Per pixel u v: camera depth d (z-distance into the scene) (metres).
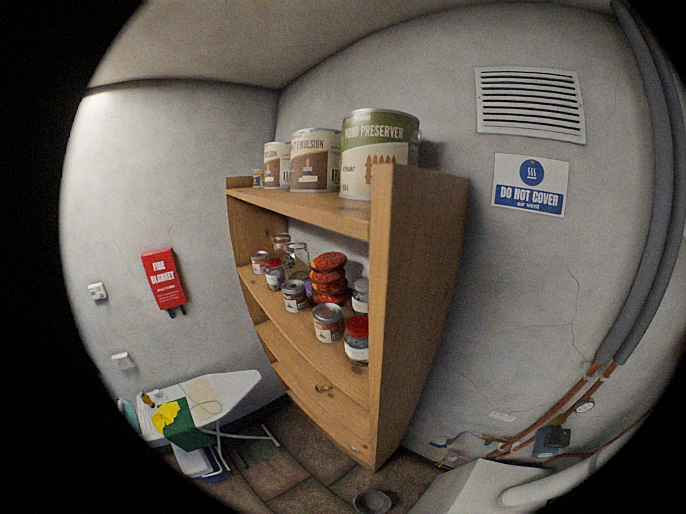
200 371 0.559
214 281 0.724
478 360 0.418
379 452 0.367
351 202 0.285
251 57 0.465
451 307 0.457
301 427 0.895
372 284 0.179
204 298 0.668
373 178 0.159
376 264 0.172
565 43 0.173
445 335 0.475
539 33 0.201
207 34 0.235
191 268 0.615
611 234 0.208
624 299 0.178
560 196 0.275
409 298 0.217
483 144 0.356
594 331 0.223
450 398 0.487
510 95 0.290
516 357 0.351
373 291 0.180
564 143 0.252
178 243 0.555
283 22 0.328
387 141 0.296
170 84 0.342
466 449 0.452
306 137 0.405
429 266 0.251
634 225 0.167
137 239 0.362
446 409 0.500
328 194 0.397
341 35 0.450
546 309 0.308
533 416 0.292
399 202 0.162
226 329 0.763
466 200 0.374
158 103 0.329
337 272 0.541
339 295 0.555
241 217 0.694
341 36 0.456
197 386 0.454
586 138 0.219
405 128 0.303
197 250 0.644
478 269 0.405
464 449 0.460
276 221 0.845
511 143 0.319
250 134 0.784
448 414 0.498
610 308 0.201
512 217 0.345
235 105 0.668
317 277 0.515
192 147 0.549
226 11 0.188
